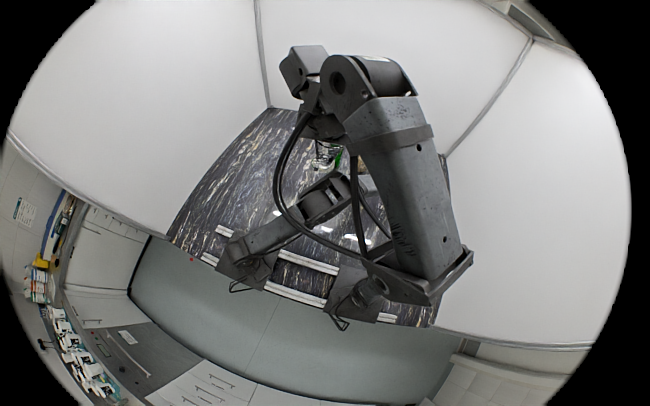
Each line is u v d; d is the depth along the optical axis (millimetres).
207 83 487
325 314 1159
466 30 196
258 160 796
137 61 178
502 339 173
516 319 177
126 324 604
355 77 95
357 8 304
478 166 565
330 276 586
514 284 245
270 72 750
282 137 871
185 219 651
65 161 125
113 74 139
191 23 213
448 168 840
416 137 109
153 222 530
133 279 1109
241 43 474
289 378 884
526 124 255
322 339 1065
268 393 680
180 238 613
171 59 276
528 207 271
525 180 291
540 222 215
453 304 459
